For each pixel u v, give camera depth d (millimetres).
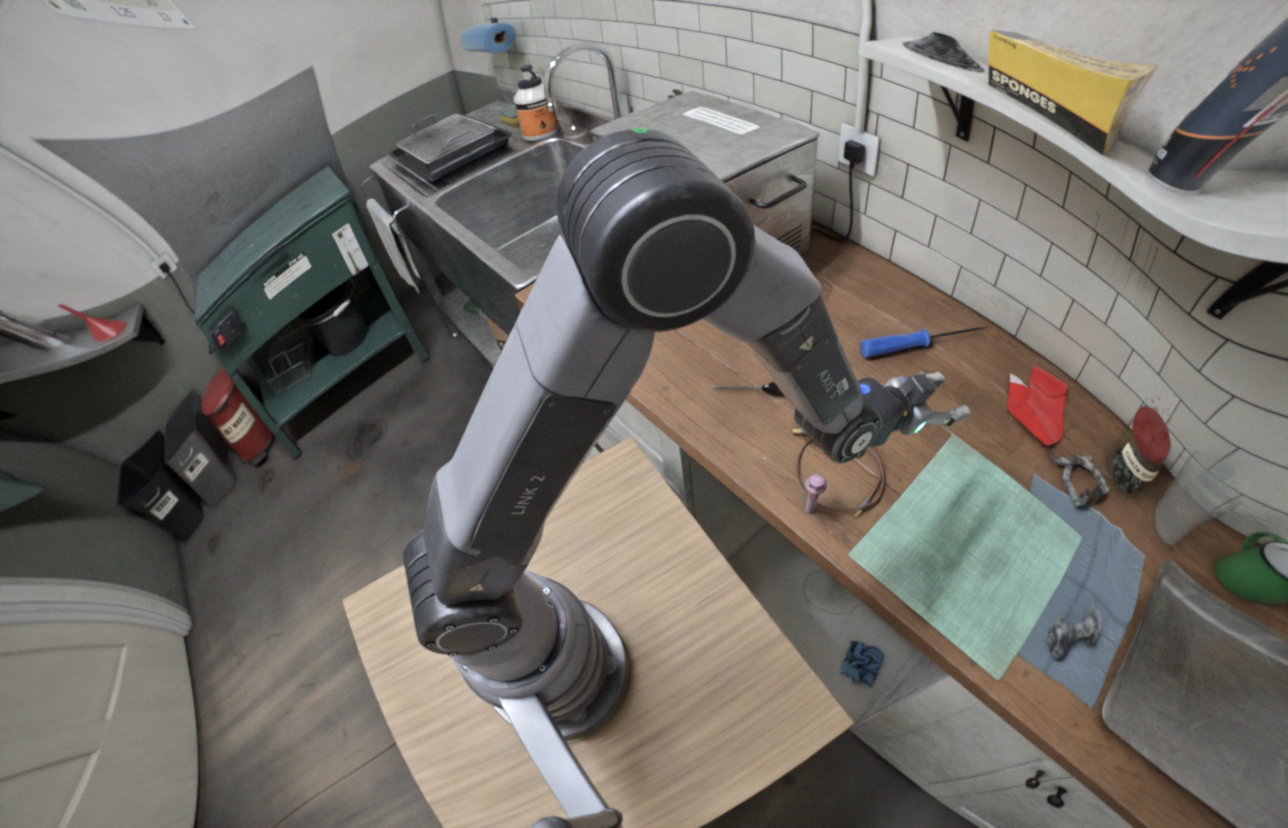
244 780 1178
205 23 1159
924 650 653
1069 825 617
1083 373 831
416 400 2158
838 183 1041
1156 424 639
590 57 1332
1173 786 438
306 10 1278
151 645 1316
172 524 1672
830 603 1449
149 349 1511
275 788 1169
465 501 342
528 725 521
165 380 1645
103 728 1098
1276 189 386
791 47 885
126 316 1344
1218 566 579
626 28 1151
